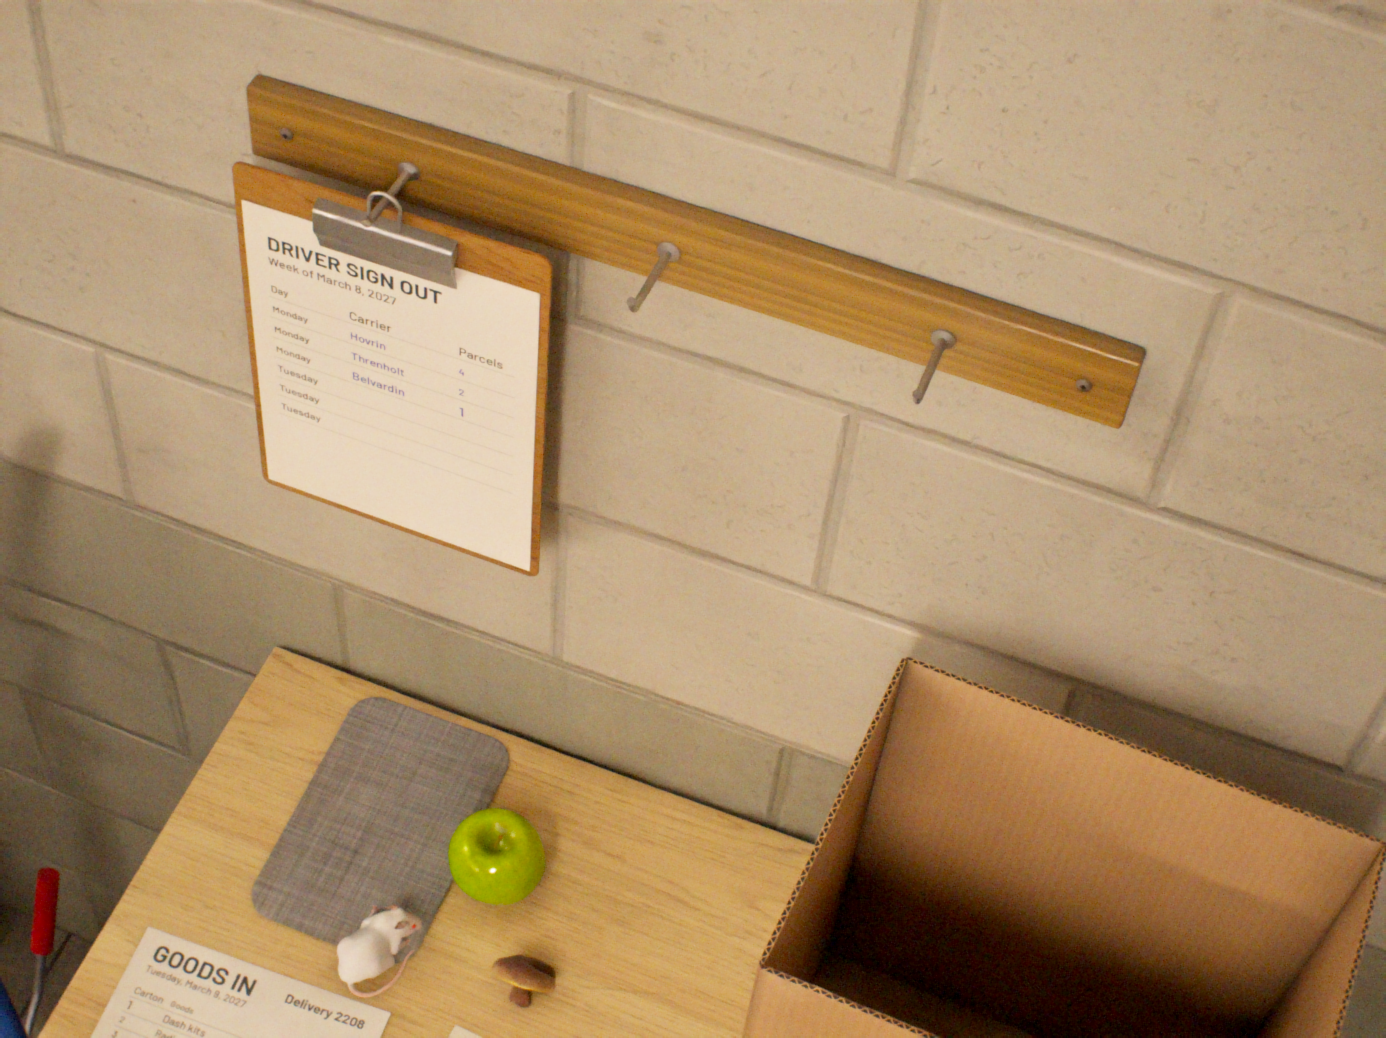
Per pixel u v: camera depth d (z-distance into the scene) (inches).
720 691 65.64
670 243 51.17
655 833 69.25
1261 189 44.33
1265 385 48.30
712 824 69.61
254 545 69.59
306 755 70.24
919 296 49.45
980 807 57.42
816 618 61.12
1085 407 50.02
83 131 57.36
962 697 54.24
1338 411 48.01
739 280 51.26
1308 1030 51.27
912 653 60.65
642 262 52.05
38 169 59.33
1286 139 43.14
